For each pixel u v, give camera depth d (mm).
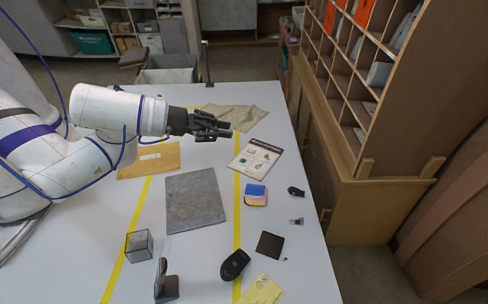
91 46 3921
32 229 1051
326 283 866
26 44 3844
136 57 2577
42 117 971
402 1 917
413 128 1081
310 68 1991
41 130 592
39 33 3739
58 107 3080
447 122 1065
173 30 3664
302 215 1062
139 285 881
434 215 1293
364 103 1296
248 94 1809
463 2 798
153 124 604
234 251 956
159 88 1907
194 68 2459
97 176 644
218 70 3736
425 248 1392
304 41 2277
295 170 1251
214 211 1083
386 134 1099
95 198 1162
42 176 559
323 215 1662
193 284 876
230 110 1639
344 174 1294
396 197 1363
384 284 1532
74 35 3818
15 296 899
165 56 2644
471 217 1146
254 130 1499
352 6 1312
